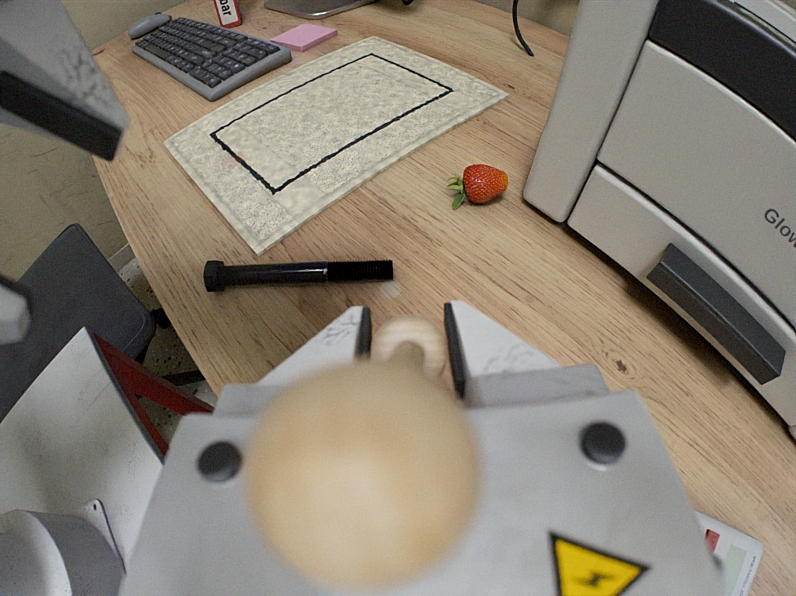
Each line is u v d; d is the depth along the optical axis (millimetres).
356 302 268
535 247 291
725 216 170
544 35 513
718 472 194
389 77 416
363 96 394
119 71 521
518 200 316
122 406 300
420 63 435
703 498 186
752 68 108
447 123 365
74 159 820
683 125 160
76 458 271
